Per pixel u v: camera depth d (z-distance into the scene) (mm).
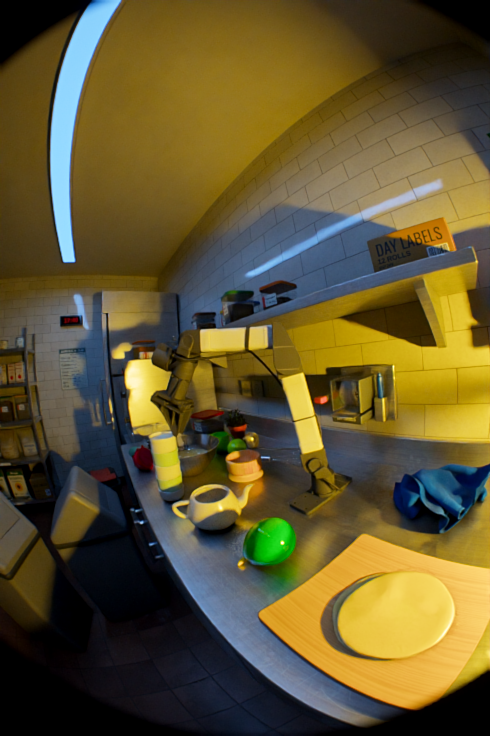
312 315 670
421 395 558
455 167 359
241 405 1293
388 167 525
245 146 930
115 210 1226
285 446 932
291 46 319
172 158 924
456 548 213
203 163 1017
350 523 395
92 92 338
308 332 881
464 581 129
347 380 654
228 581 273
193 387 1377
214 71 435
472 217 374
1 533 291
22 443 1308
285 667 94
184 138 801
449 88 217
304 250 856
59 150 520
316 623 159
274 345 517
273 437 1045
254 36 269
